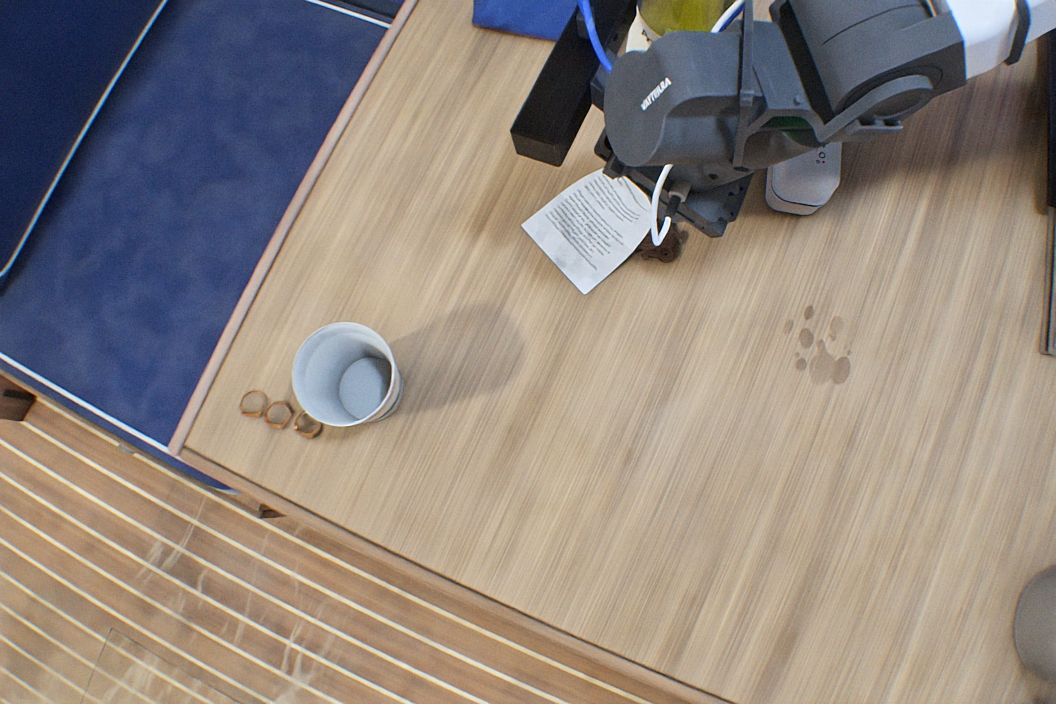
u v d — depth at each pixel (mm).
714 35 342
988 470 576
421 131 640
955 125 630
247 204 896
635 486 583
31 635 1265
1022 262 606
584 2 402
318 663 1249
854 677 552
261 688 1242
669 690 555
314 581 1274
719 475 583
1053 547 563
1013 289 602
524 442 592
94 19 846
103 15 854
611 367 600
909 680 550
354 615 1262
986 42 293
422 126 641
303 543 1286
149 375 858
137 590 1277
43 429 1333
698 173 446
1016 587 559
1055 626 552
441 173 633
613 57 441
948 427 584
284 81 923
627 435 591
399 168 635
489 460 590
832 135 347
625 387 597
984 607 557
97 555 1289
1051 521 567
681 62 332
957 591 560
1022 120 630
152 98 927
